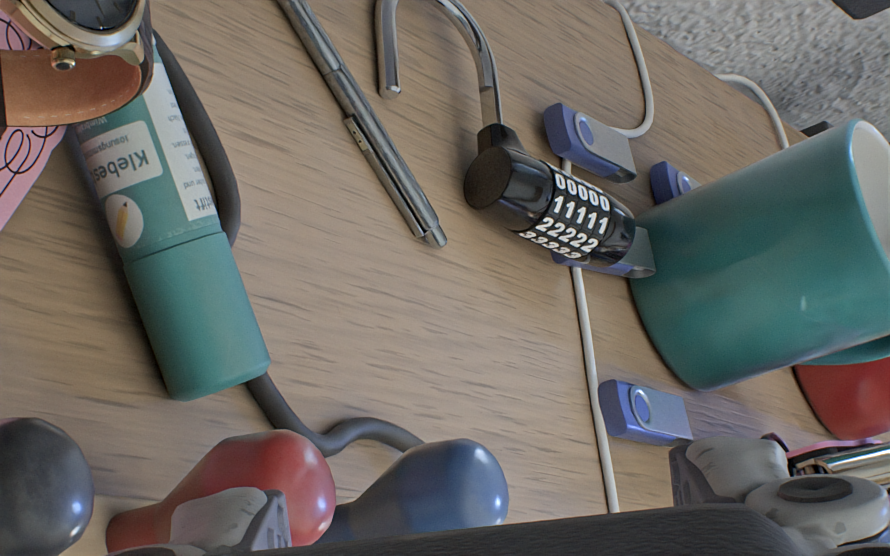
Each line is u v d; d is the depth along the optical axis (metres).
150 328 0.396
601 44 0.714
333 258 0.486
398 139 0.541
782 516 0.176
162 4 0.459
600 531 0.066
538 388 0.562
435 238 0.529
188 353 0.392
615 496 0.574
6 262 0.376
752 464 0.196
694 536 0.064
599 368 0.605
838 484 0.181
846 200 0.603
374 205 0.515
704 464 0.197
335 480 0.450
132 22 0.327
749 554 0.061
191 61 0.461
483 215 0.562
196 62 0.463
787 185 0.619
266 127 0.481
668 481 0.620
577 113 0.632
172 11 0.462
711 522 0.065
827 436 0.778
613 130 0.656
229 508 0.200
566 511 0.549
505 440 0.532
